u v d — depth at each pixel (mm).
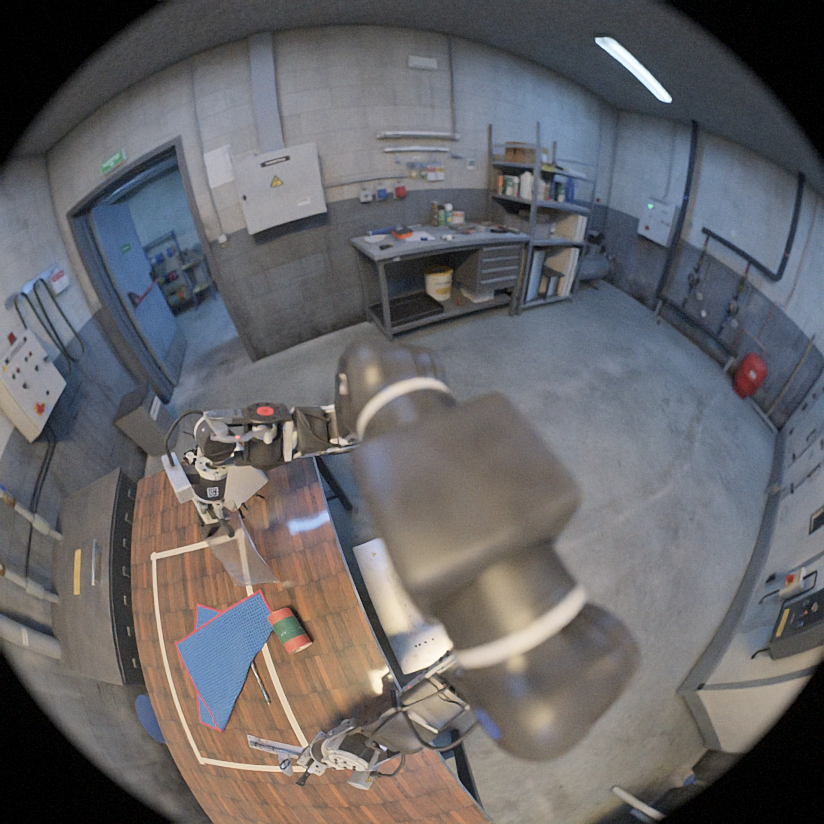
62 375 756
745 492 1043
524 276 2279
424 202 1995
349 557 1215
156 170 1716
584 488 1365
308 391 2009
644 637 730
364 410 237
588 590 990
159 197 2228
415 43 797
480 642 114
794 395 978
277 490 693
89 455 932
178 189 2350
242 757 172
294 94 923
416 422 175
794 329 815
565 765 343
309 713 310
